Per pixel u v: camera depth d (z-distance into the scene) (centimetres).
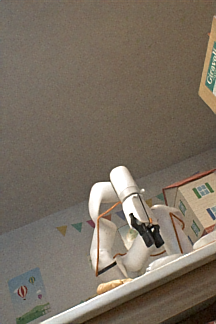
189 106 378.0
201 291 65.4
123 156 403.6
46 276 391.3
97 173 409.7
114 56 276.6
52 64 257.7
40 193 392.5
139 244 118.4
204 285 66.1
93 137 350.3
